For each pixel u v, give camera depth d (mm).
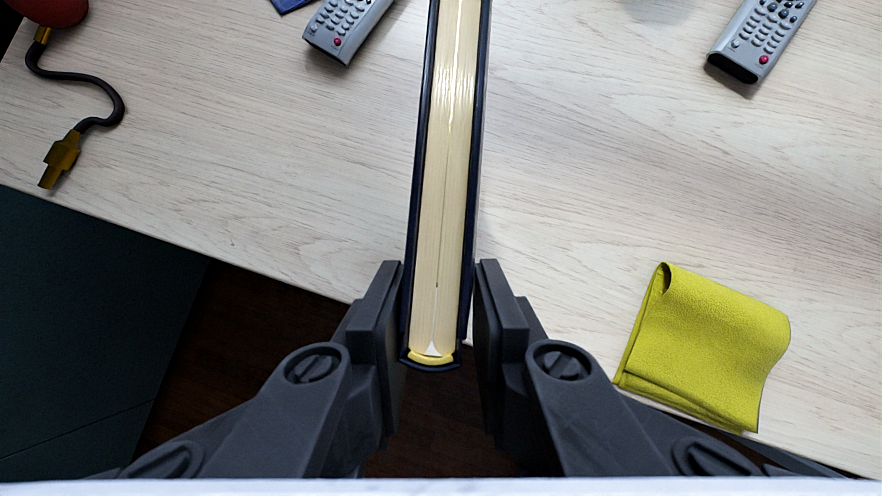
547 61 305
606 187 288
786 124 290
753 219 280
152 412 997
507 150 295
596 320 274
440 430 963
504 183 292
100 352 708
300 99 308
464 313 70
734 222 280
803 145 287
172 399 1000
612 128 295
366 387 53
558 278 279
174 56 319
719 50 281
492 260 88
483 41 78
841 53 297
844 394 260
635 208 285
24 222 518
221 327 1023
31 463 636
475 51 82
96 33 325
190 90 314
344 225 292
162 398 1001
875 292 269
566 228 285
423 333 74
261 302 1029
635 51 303
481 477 943
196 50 319
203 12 324
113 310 708
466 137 79
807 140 287
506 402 54
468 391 975
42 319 583
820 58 297
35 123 315
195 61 317
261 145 304
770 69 279
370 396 54
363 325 57
